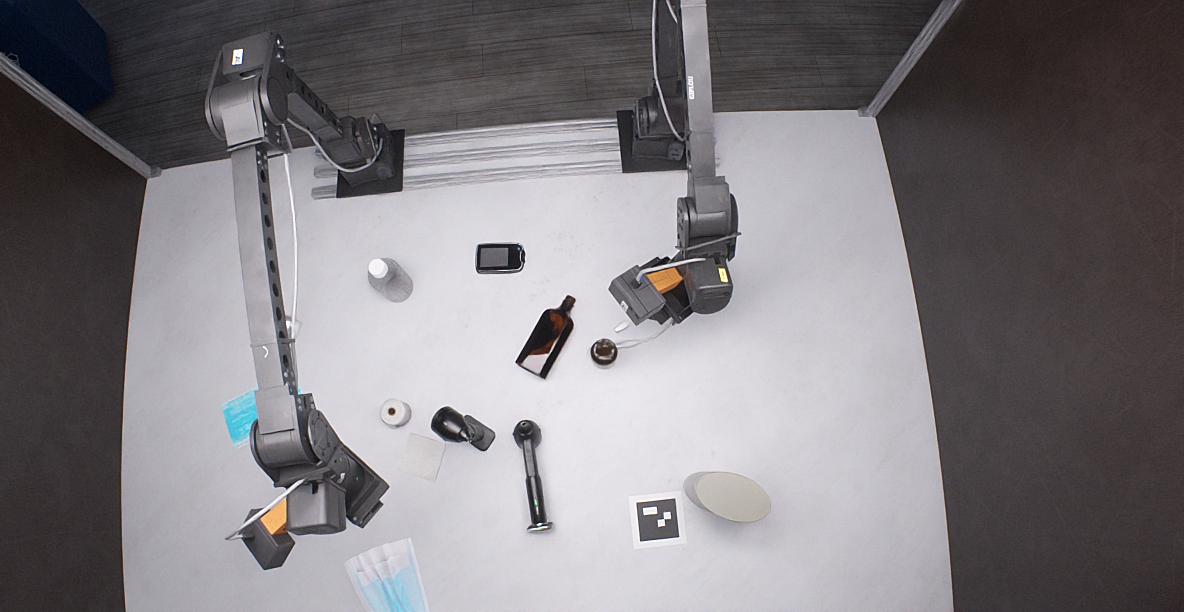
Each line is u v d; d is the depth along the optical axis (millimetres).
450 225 1227
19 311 865
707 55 781
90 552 971
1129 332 636
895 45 2387
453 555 1081
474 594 1064
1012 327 883
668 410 1144
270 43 696
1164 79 535
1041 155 776
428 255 1213
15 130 850
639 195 1243
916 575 1068
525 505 1103
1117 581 639
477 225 1227
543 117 2287
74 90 2170
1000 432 922
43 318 925
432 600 1061
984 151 915
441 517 1097
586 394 1151
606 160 1261
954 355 1060
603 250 1216
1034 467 831
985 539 958
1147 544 594
